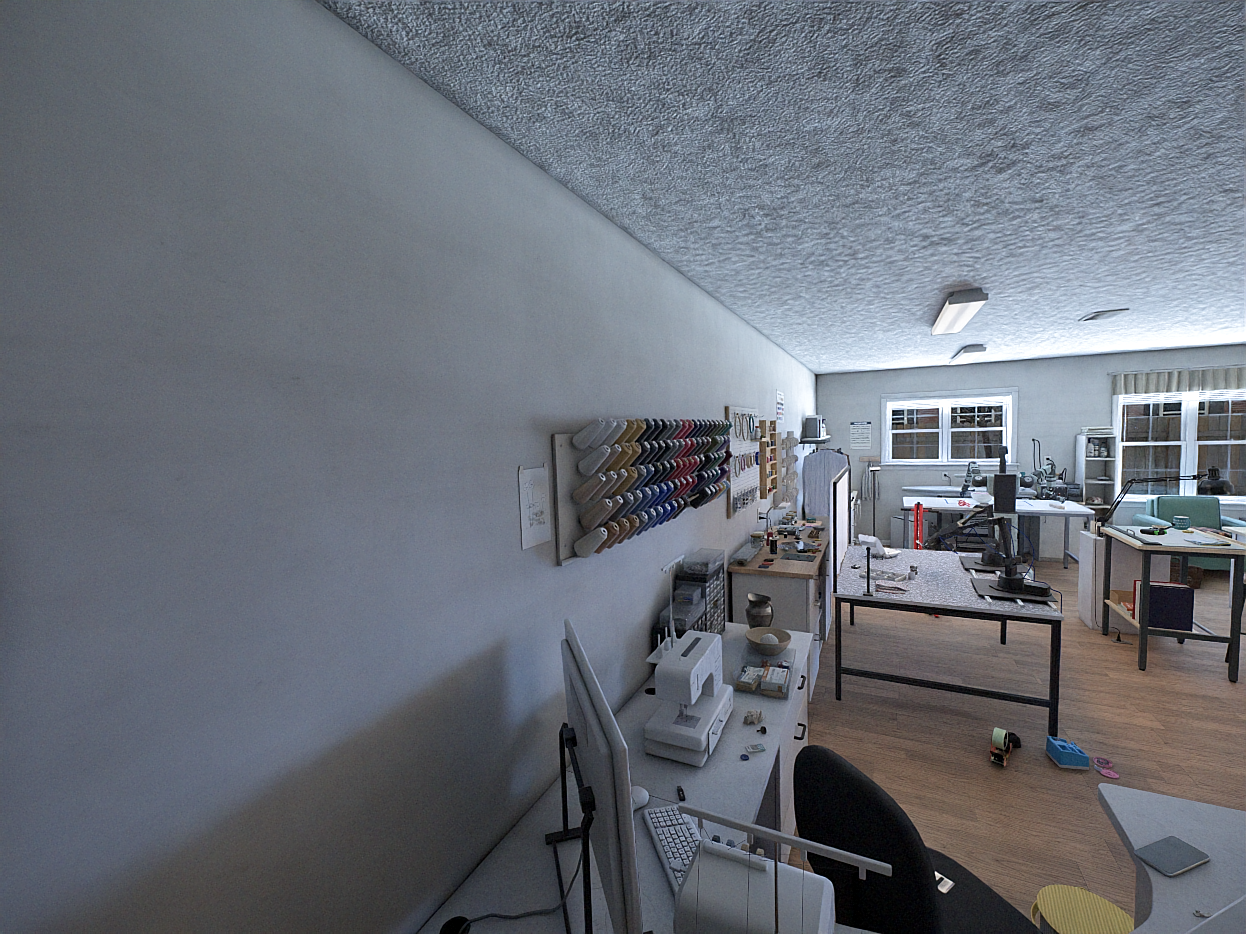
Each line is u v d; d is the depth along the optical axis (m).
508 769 1.406
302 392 0.902
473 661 1.284
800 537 4.219
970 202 1.863
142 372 0.707
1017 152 1.524
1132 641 4.181
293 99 0.887
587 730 1.072
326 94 0.940
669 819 1.405
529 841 1.366
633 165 1.527
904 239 2.218
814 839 1.485
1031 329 4.569
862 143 1.448
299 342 0.897
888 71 1.154
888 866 0.690
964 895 1.518
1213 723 3.044
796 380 6.164
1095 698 3.355
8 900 0.600
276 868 0.866
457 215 1.231
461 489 1.245
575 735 1.292
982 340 5.111
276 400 0.864
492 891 1.220
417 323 1.125
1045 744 2.899
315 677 0.925
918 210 1.919
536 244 1.513
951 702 3.362
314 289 0.921
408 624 1.107
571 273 1.684
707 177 1.615
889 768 2.740
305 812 0.909
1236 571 3.450
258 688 0.840
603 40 1.036
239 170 0.813
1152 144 1.503
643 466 1.912
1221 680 3.529
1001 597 3.195
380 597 1.044
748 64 1.118
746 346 3.872
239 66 0.812
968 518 3.797
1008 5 0.981
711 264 2.471
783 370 5.342
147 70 0.711
